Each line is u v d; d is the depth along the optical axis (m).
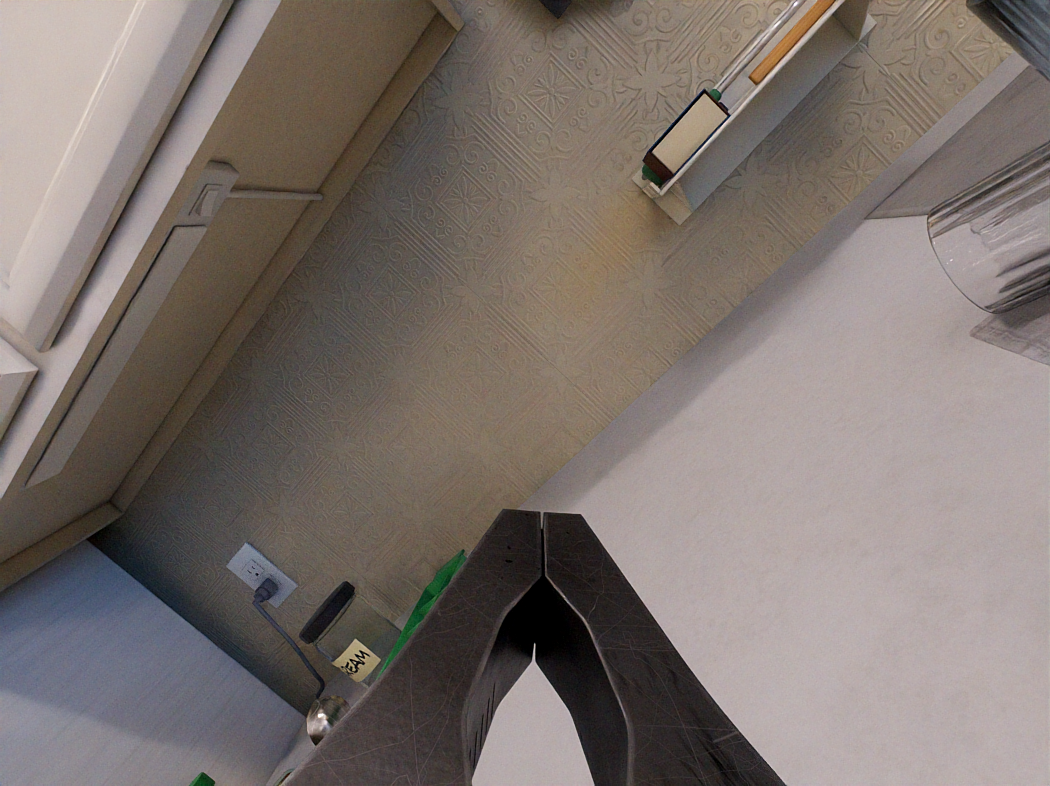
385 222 0.738
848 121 0.616
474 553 0.116
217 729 0.869
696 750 0.082
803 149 0.631
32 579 0.842
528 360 0.763
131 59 0.404
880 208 0.547
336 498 0.887
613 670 0.093
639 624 0.102
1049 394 0.241
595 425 0.775
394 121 0.691
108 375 0.606
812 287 0.543
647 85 0.639
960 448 0.258
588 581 0.111
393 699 0.086
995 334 0.293
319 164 0.687
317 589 0.950
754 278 0.682
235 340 0.823
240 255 0.695
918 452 0.277
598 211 0.689
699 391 0.582
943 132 0.564
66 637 0.820
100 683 0.809
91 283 0.492
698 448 0.484
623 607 0.105
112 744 0.770
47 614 0.824
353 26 0.540
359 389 0.820
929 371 0.315
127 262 0.479
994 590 0.200
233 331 0.819
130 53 0.403
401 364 0.797
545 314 0.739
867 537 0.264
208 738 0.853
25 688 0.749
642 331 0.724
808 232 0.656
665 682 0.092
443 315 0.764
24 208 0.464
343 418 0.840
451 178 0.707
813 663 0.238
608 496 0.572
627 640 0.099
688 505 0.425
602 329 0.732
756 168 0.645
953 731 0.179
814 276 0.559
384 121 0.693
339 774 0.076
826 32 0.589
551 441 0.793
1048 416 0.234
